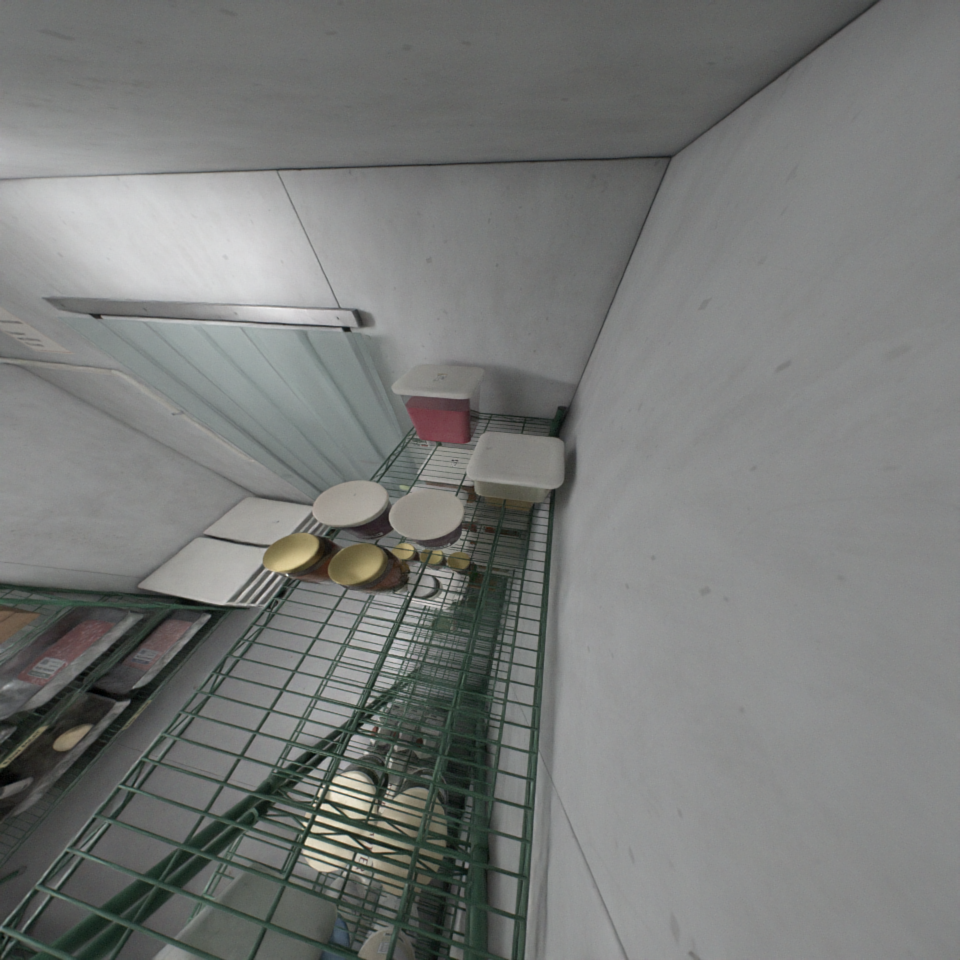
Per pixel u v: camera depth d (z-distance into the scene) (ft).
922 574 0.216
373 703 2.980
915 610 0.215
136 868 3.572
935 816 0.186
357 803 1.944
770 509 0.353
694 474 0.520
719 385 0.508
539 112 0.725
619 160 1.161
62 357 3.121
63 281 2.192
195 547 5.640
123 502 4.653
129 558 4.893
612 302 1.651
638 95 0.635
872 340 0.285
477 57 0.498
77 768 4.238
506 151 1.071
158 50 0.480
